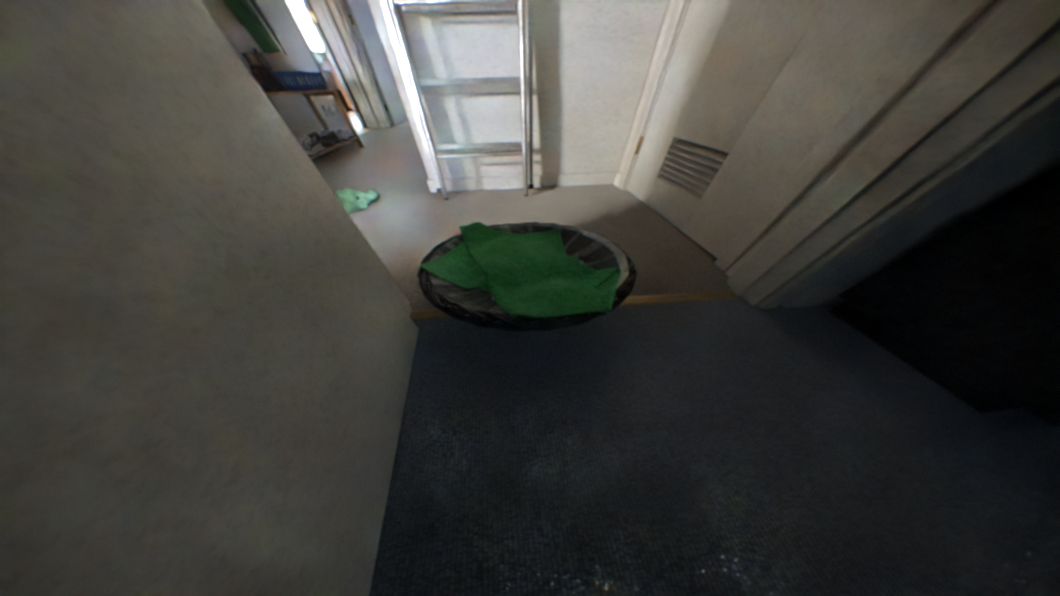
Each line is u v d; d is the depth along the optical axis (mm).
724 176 697
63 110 120
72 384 110
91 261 121
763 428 396
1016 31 268
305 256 258
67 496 104
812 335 534
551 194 1225
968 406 415
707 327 557
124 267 131
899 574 279
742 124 631
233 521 160
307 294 253
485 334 556
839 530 306
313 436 232
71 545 103
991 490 332
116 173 134
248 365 185
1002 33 280
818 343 518
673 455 371
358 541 267
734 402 429
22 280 102
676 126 856
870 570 281
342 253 323
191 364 152
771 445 378
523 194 1233
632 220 982
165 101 160
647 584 277
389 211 1106
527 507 329
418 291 676
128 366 127
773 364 483
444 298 449
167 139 158
